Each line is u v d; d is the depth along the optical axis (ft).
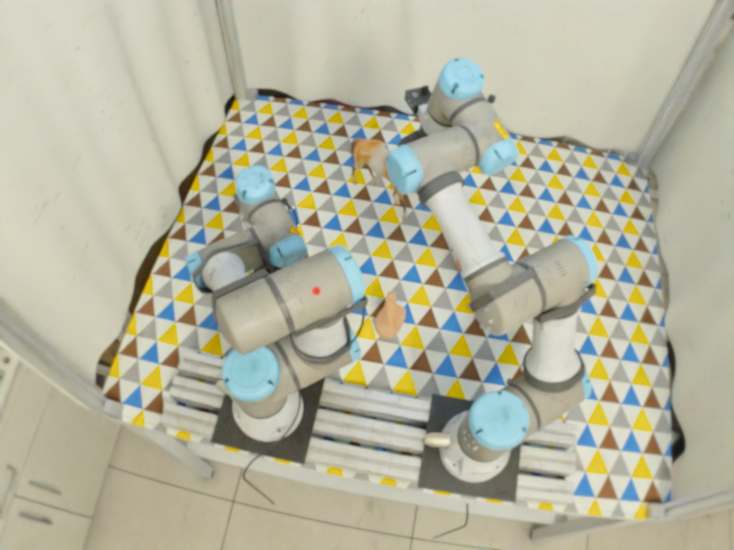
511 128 4.648
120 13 2.871
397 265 3.904
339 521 5.342
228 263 2.415
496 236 4.062
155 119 3.648
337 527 5.307
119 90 2.958
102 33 2.644
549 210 4.213
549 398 2.579
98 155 3.005
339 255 2.077
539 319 2.252
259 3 4.094
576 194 4.313
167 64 3.499
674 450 5.335
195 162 4.355
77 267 2.933
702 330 3.235
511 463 3.018
